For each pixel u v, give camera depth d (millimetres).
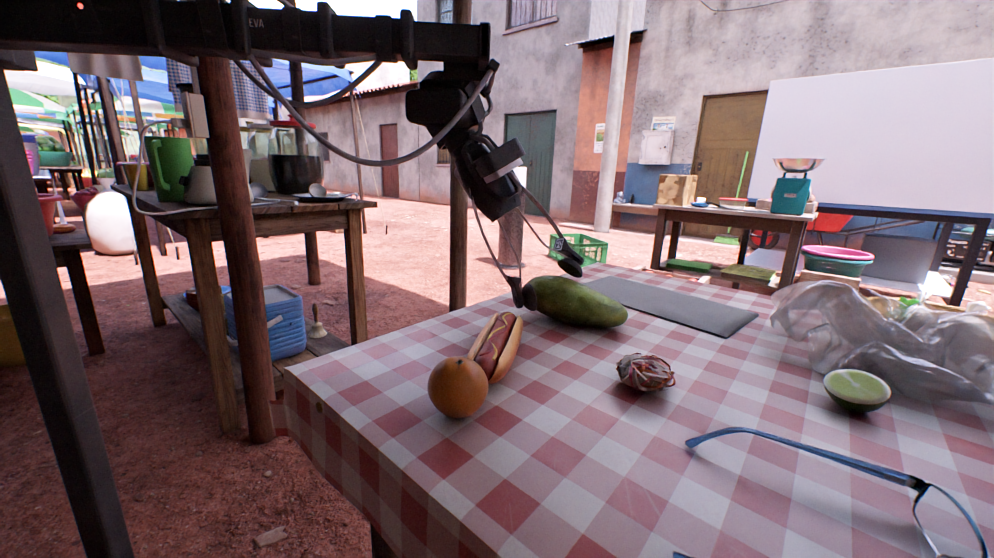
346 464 337
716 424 331
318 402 359
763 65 5014
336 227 1531
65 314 519
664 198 2861
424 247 4618
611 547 220
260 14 385
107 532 586
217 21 378
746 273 2713
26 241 472
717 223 2683
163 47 382
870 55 4370
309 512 1077
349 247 1591
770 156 2926
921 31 4095
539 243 5073
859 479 276
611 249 4833
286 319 1549
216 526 1027
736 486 266
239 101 2492
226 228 1143
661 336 506
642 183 6298
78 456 544
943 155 2353
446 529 246
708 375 412
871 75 2500
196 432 1379
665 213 2890
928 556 221
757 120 5208
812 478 275
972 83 2234
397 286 3098
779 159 2366
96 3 372
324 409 353
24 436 1334
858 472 282
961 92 2266
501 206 518
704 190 5773
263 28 389
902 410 360
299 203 1418
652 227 6316
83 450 547
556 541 223
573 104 7019
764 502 254
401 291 2979
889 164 2512
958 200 2342
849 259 2251
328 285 3077
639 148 6235
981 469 289
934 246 2666
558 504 247
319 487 1161
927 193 2422
